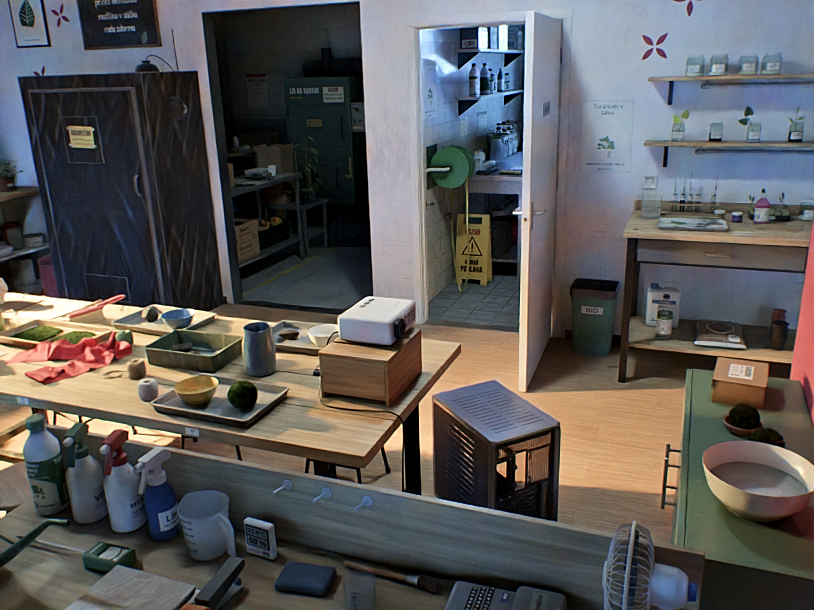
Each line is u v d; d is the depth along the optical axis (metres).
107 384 2.520
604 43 4.258
